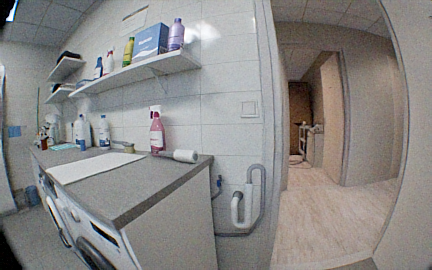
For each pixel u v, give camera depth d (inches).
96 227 11.37
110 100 39.54
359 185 75.37
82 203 10.39
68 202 13.79
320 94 140.22
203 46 31.31
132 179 17.95
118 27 37.89
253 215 31.50
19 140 32.19
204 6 30.48
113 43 38.57
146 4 34.60
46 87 53.72
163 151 29.33
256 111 29.48
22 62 26.54
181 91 33.23
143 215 12.54
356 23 61.18
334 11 58.39
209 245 27.93
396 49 22.21
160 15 33.51
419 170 15.22
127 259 10.53
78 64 42.07
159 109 30.75
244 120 30.51
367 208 50.31
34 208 30.31
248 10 28.27
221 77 30.92
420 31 8.60
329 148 105.20
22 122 35.06
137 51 28.61
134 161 26.73
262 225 31.02
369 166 73.50
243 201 31.79
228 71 30.49
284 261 36.43
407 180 19.29
